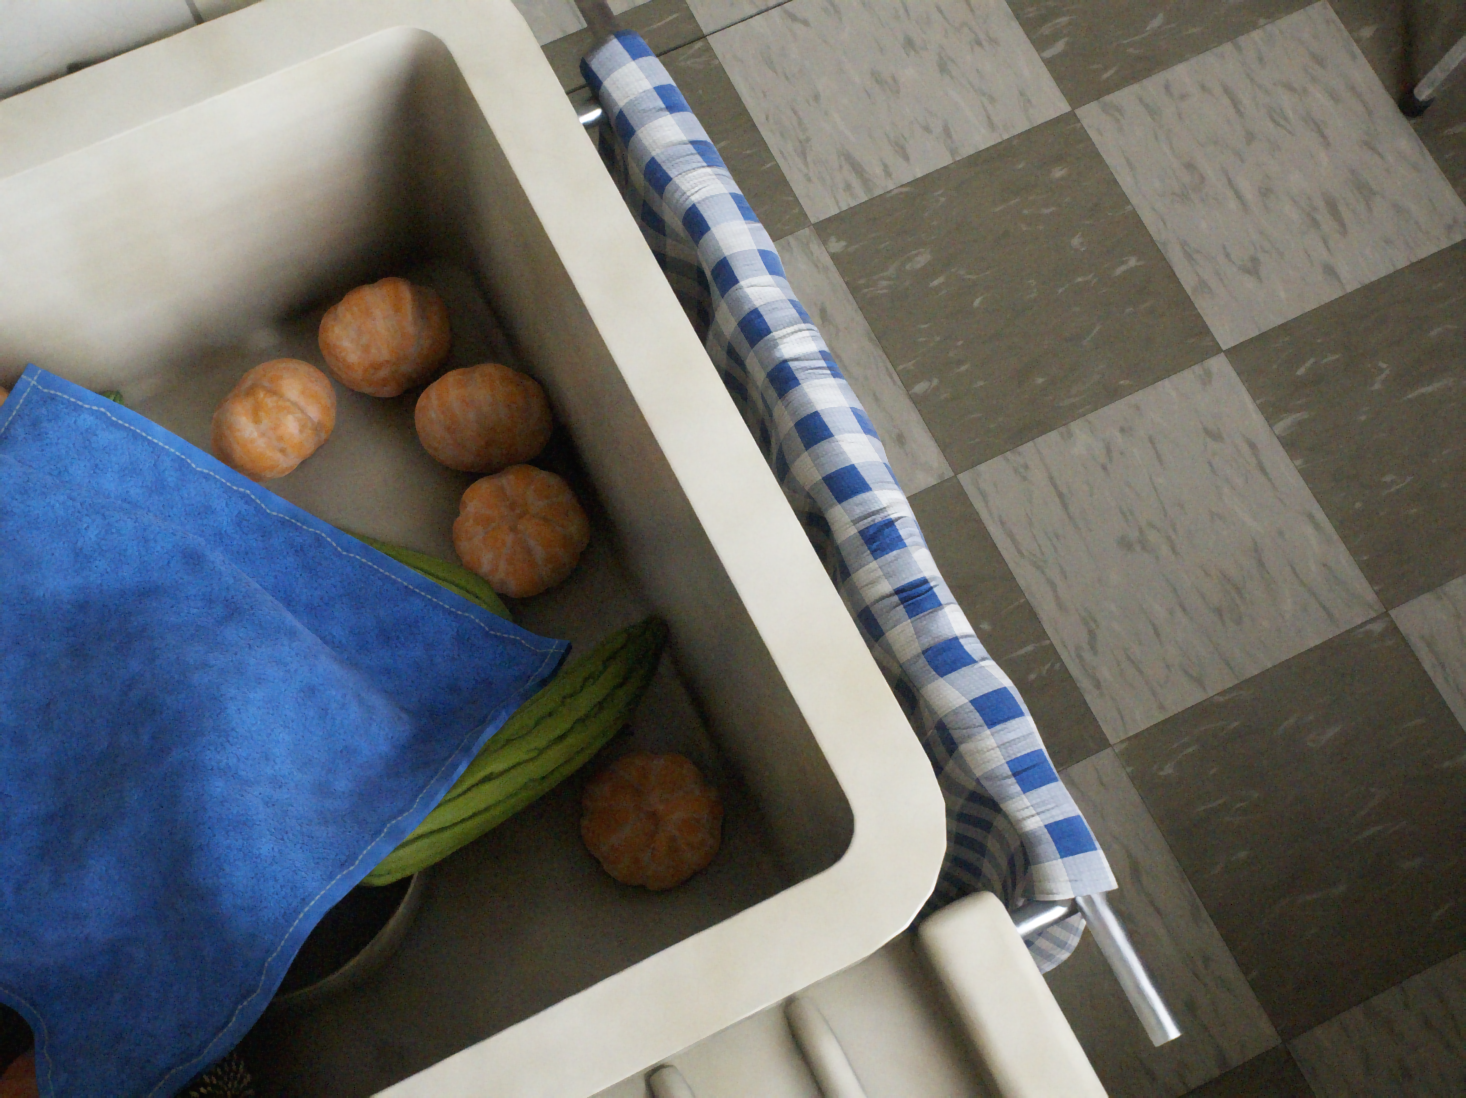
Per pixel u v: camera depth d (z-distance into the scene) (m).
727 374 0.914
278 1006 0.866
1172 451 1.764
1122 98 1.868
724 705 0.893
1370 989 1.630
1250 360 1.793
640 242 0.819
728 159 1.836
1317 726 1.694
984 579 1.723
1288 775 1.680
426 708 0.905
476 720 0.883
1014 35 1.884
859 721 0.762
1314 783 1.679
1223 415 1.776
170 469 0.901
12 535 0.863
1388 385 1.790
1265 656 1.711
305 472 0.988
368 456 0.992
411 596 0.919
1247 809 1.671
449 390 0.942
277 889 0.786
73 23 0.853
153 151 0.844
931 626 0.818
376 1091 0.901
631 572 0.965
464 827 0.846
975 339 1.790
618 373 0.807
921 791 0.754
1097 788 1.672
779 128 1.847
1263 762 1.683
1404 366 1.796
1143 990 0.781
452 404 0.940
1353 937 1.642
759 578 0.777
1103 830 1.661
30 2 0.855
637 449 0.835
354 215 0.953
